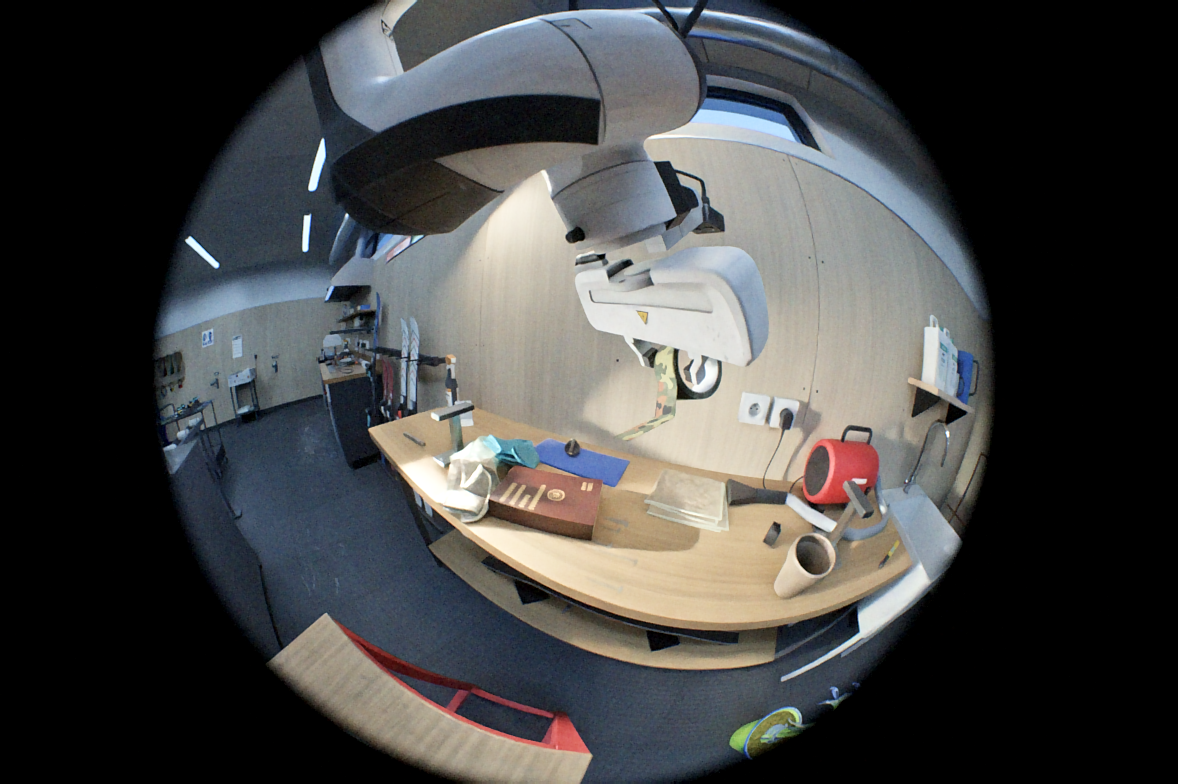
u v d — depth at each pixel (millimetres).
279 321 1679
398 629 373
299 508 670
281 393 1876
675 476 585
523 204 768
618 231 131
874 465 188
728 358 142
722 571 267
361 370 1609
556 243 734
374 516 1071
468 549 900
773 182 354
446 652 369
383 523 1049
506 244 833
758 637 257
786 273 424
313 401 2578
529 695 232
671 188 126
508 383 929
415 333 1095
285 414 1763
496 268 873
